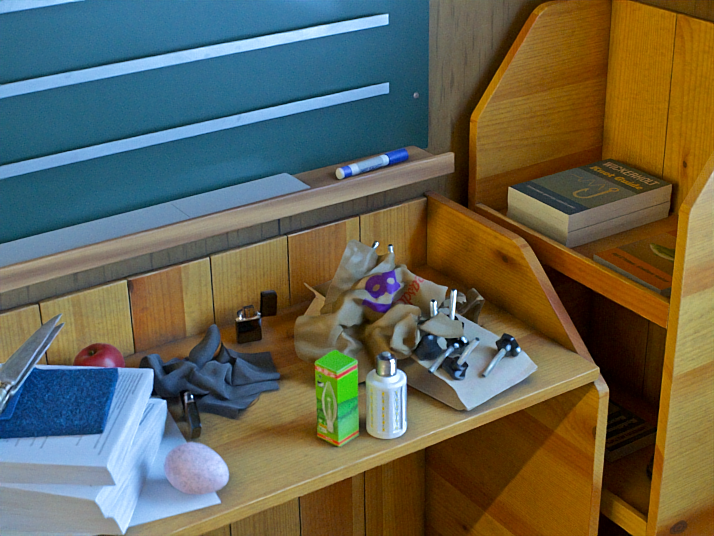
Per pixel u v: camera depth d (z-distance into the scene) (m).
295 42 1.757
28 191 1.615
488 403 1.662
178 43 1.658
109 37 1.602
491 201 2.029
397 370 1.591
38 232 1.643
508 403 1.663
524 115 2.002
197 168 1.742
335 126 1.846
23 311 1.676
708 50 1.873
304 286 1.924
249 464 1.544
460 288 1.967
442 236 1.991
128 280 1.750
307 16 1.753
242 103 1.745
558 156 2.077
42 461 1.393
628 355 2.201
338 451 1.567
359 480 2.138
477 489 2.091
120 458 1.427
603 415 1.778
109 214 1.692
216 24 1.679
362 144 1.885
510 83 1.962
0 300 1.667
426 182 2.004
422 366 1.716
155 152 1.697
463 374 1.656
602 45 2.043
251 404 1.669
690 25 1.891
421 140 1.945
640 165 2.058
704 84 1.897
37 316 1.690
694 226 1.632
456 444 2.111
